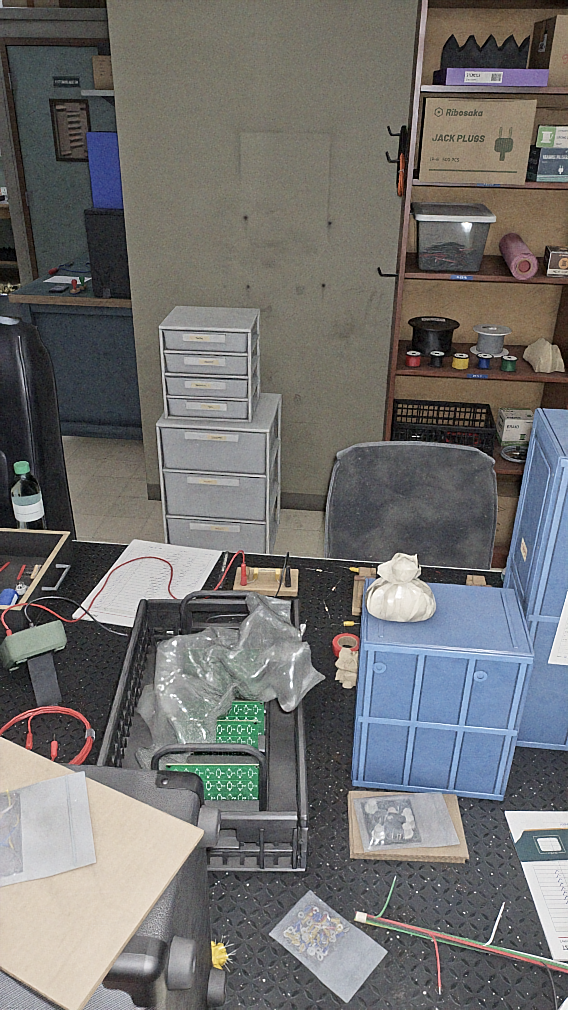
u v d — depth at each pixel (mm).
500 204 2857
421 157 2388
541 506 1032
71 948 554
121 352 3855
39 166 5664
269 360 3276
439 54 2650
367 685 1024
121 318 3770
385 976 881
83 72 5331
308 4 2644
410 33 2652
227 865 986
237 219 3013
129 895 591
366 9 2632
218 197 2982
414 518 1912
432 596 1025
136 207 3035
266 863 989
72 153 6662
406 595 1009
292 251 3048
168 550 1683
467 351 3017
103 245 3568
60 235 5891
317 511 3603
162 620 1343
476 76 2266
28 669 1336
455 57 2364
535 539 1048
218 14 2689
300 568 1630
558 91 2330
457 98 2300
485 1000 859
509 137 2330
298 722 1075
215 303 3184
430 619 1035
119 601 1513
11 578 1568
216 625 1355
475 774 1082
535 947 913
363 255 3025
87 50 5263
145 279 3169
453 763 1074
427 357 2941
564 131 2409
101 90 3226
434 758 1076
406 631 1011
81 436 4111
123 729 1141
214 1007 848
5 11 5200
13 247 7789
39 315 3810
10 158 5664
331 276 3078
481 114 2311
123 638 1415
